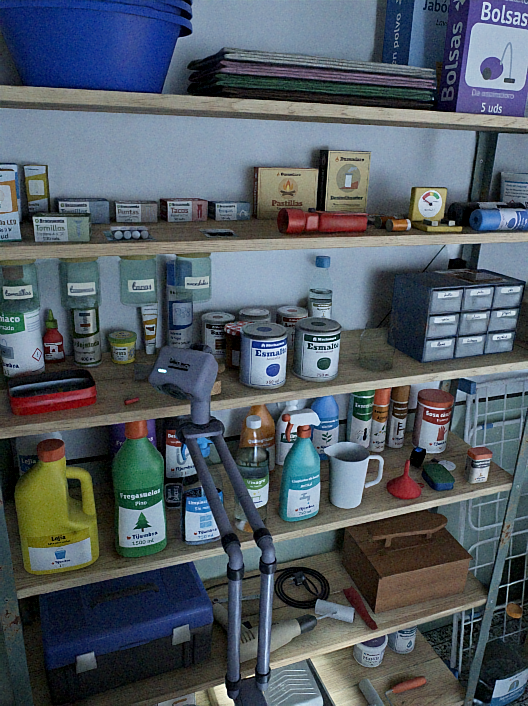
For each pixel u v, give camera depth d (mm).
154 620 1399
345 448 1511
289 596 1733
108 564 1250
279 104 1032
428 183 1614
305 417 1341
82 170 1287
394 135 1527
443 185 1634
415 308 1433
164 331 1482
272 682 1896
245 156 1406
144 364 1360
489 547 2260
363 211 1451
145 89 1036
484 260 1777
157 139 1322
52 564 1204
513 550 2323
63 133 1249
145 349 1455
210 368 859
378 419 1711
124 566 1247
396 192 1587
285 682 1900
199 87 1149
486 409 1911
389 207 1595
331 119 1189
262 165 1428
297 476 1371
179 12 1046
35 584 1186
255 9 1302
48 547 1188
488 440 2052
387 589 1660
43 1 890
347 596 1736
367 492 1544
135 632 1380
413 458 1645
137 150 1315
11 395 1166
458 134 1596
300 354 1296
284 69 1071
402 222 1254
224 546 747
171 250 1050
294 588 1765
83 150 1275
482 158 1630
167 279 1361
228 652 787
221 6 1275
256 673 817
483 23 1152
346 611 1636
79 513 1222
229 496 1505
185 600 1458
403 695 1908
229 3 1279
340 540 1954
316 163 1477
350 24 1389
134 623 1385
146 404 1160
